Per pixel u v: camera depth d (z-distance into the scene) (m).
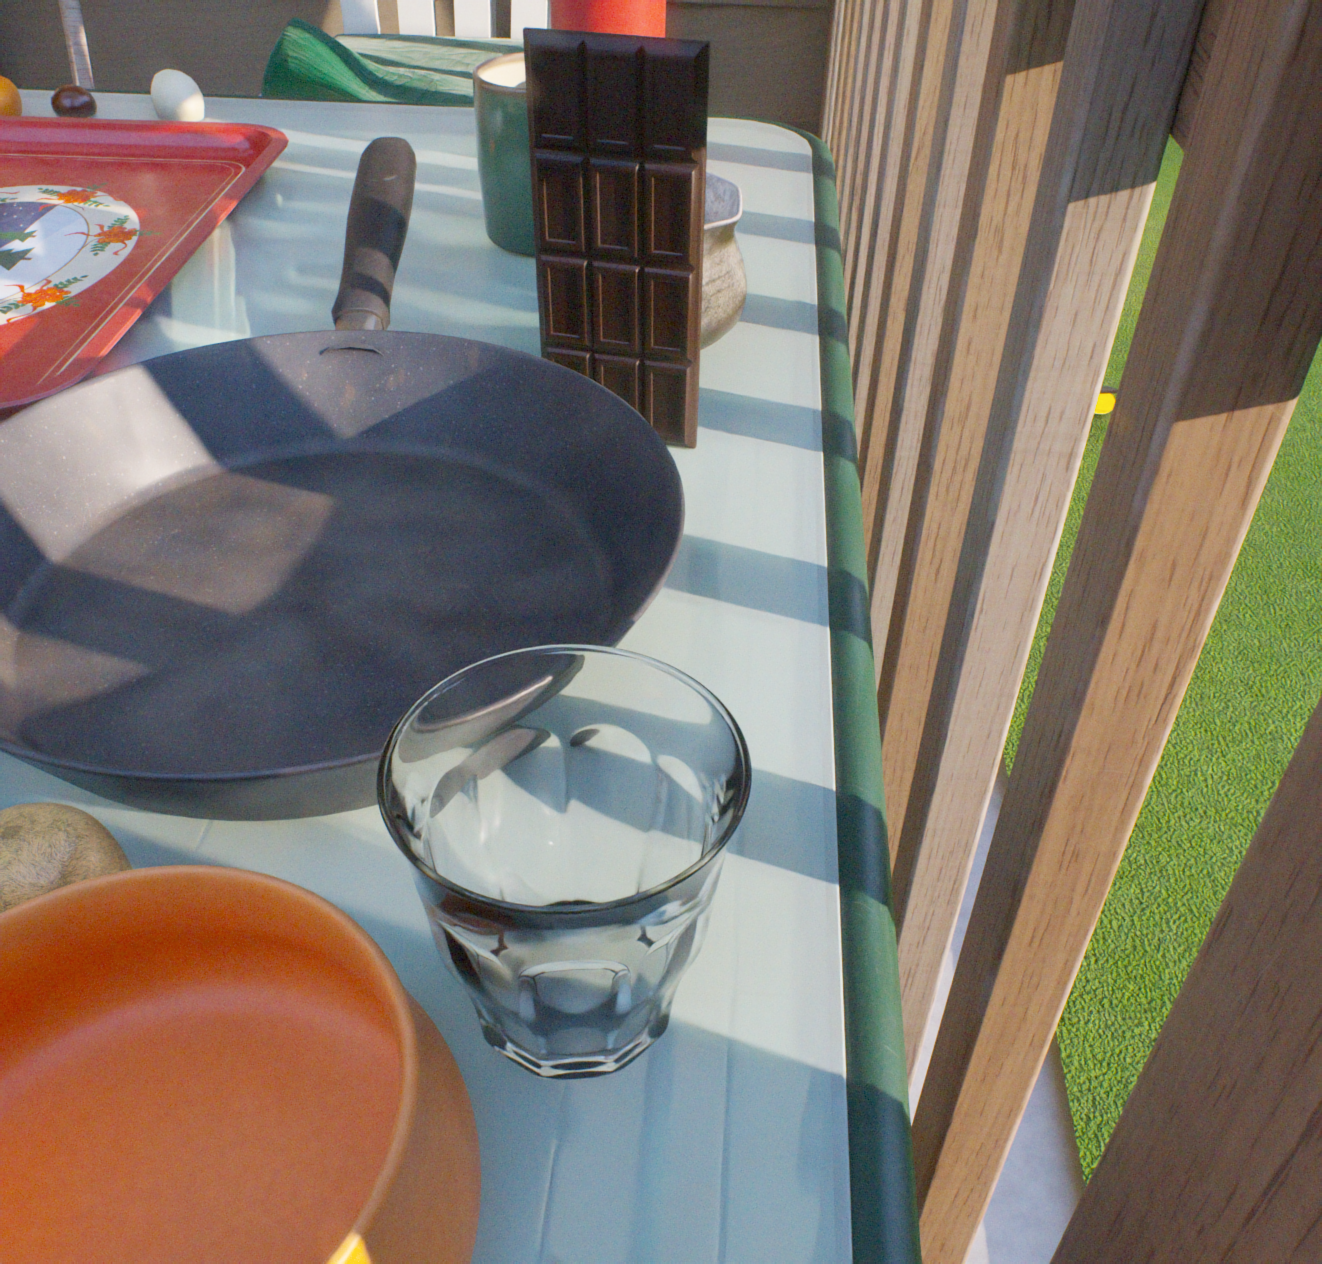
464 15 1.572
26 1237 0.277
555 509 0.517
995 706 0.465
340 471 0.538
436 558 0.489
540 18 1.566
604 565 0.484
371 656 0.442
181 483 0.528
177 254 0.681
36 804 0.328
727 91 1.780
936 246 0.609
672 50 0.458
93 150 0.858
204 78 1.834
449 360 0.542
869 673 0.450
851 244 1.119
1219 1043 0.205
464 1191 0.260
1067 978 0.366
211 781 0.334
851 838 0.385
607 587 0.474
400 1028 0.255
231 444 0.539
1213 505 0.262
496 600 0.468
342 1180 0.288
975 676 0.456
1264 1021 0.189
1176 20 0.315
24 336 0.639
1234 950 0.201
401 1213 0.236
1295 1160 0.176
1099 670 0.292
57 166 0.838
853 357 1.054
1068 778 0.315
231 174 0.830
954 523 0.567
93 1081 0.306
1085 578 0.296
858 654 0.456
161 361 0.523
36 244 0.733
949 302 0.522
